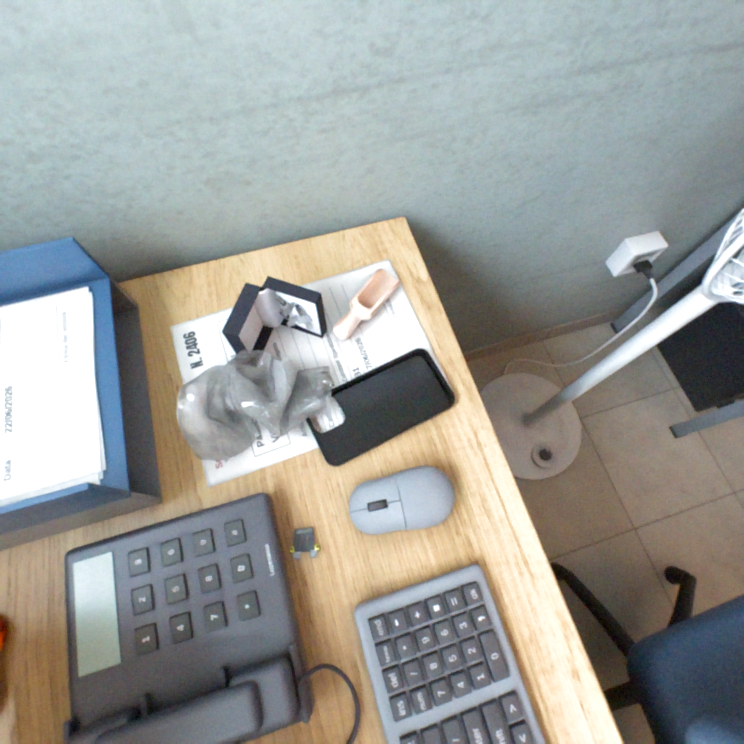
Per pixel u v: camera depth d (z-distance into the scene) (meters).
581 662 0.403
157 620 0.380
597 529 1.149
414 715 0.370
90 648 0.370
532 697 0.392
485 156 0.567
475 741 0.361
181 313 0.533
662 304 1.390
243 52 0.369
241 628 0.379
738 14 0.478
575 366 1.327
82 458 0.394
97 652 0.369
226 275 0.555
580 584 1.021
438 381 0.504
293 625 0.383
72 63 0.340
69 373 0.425
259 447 0.473
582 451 1.228
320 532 0.442
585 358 1.205
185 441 0.474
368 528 0.424
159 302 0.538
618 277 1.092
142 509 0.446
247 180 0.491
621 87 0.528
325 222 0.592
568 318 1.266
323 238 0.580
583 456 1.222
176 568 0.396
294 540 0.434
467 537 0.443
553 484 1.191
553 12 0.417
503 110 0.507
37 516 0.353
